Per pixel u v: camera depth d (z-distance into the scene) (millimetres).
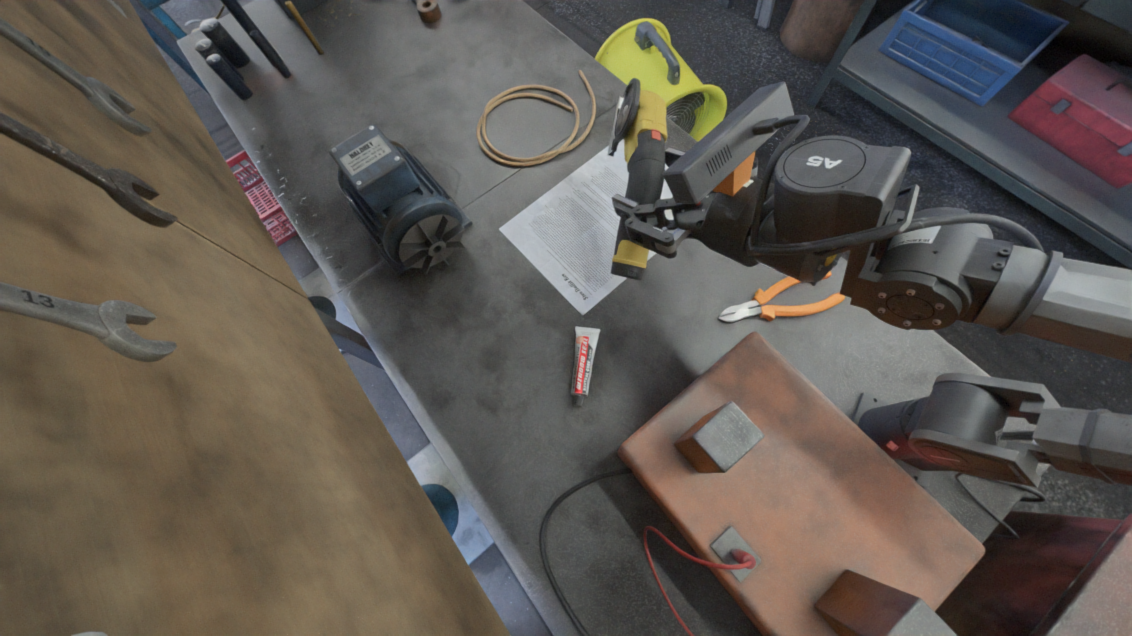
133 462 188
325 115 806
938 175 1638
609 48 1515
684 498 432
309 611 216
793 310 586
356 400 458
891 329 581
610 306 623
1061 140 1372
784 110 339
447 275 661
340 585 248
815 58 1885
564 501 531
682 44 1993
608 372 587
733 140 323
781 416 455
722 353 585
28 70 331
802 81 1859
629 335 604
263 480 251
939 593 389
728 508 426
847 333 583
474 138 759
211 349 293
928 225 254
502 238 678
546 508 530
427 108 794
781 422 453
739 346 487
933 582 392
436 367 607
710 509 427
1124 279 237
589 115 759
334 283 670
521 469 549
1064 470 345
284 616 201
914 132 1719
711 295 618
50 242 232
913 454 462
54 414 172
